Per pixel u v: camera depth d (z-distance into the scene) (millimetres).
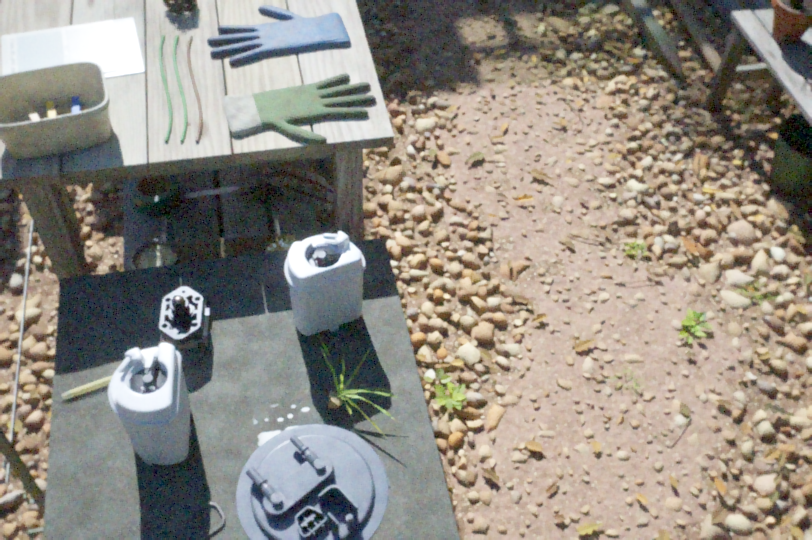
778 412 1882
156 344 1241
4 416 1828
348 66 1410
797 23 2186
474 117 2494
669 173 2389
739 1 2931
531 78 2619
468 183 2321
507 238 2203
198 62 1402
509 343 2004
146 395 1027
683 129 2519
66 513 1076
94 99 1321
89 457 1125
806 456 1838
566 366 1955
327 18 1473
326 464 877
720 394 1923
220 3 1510
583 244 2194
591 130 2476
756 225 2276
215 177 2323
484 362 1974
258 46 1424
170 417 1031
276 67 1401
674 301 2087
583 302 2075
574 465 1798
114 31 1444
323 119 1324
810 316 2073
